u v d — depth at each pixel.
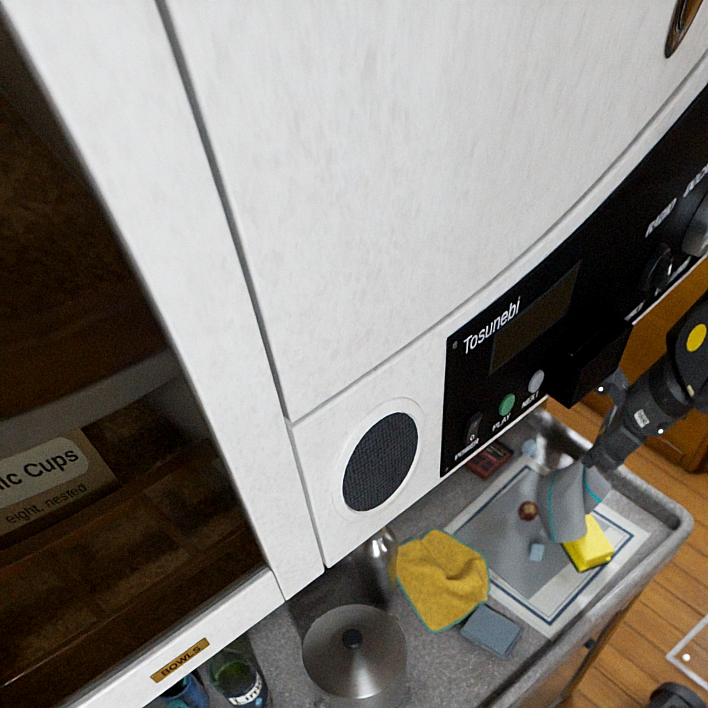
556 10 0.416
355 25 0.332
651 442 2.467
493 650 1.072
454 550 1.168
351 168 0.354
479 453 1.255
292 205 0.340
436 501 1.221
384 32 0.343
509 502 1.216
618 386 0.864
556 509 1.098
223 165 0.312
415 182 0.388
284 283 0.358
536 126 0.442
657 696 1.850
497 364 0.561
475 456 1.251
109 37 0.278
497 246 0.471
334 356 0.416
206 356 0.351
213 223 0.318
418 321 0.455
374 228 0.382
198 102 0.300
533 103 0.431
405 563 1.150
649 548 1.174
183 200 0.307
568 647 1.054
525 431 1.298
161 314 0.325
